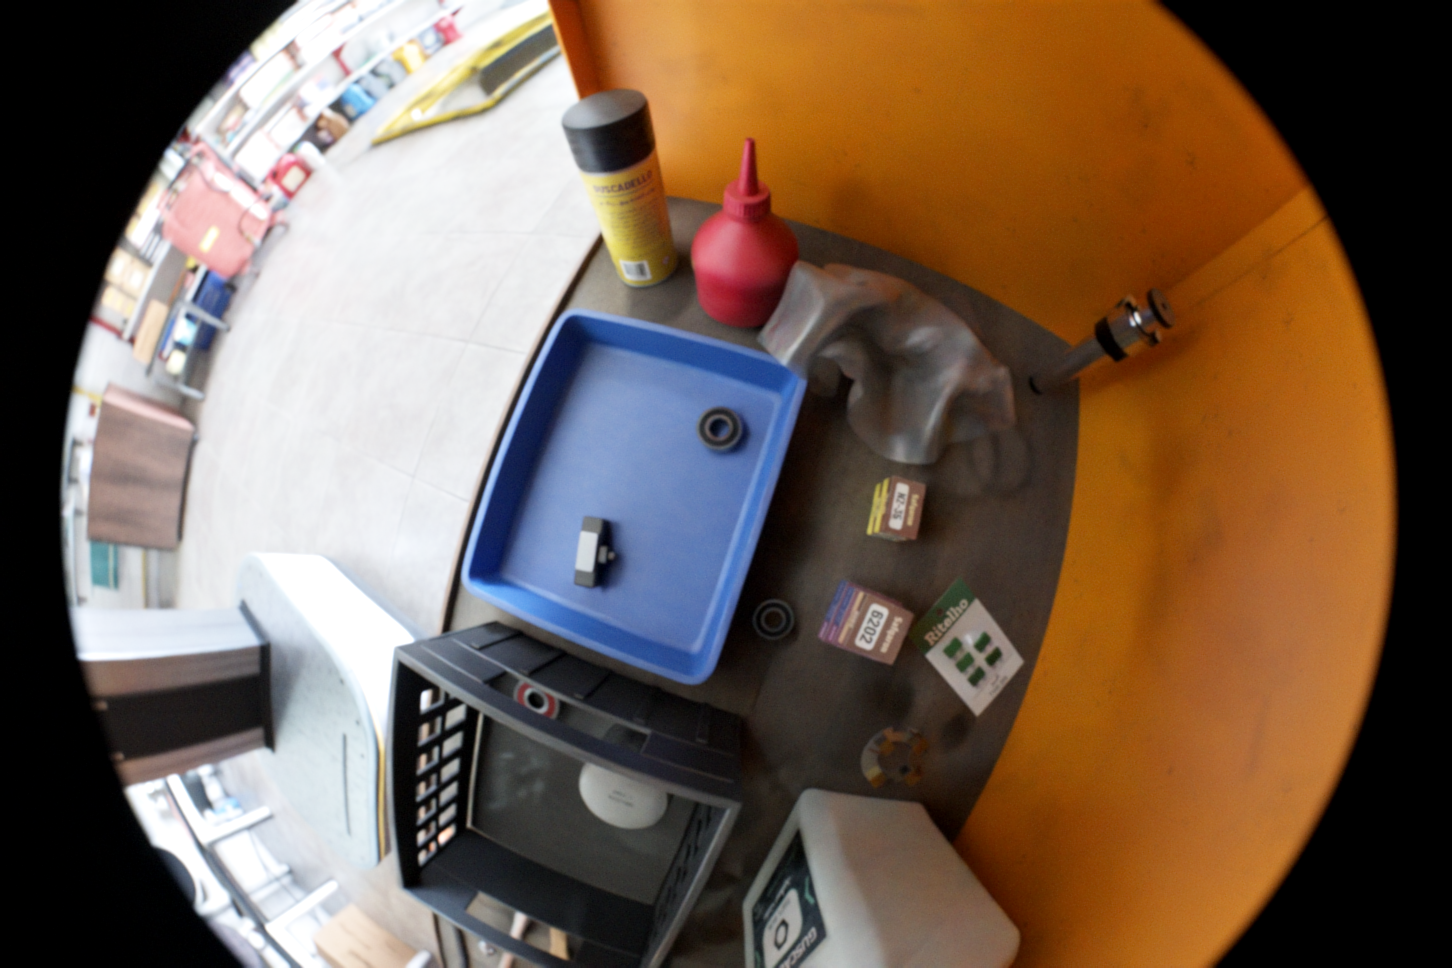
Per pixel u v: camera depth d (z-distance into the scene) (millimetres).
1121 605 250
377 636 453
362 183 768
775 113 252
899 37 136
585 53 190
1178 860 70
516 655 285
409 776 211
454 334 671
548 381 341
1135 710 190
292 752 330
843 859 215
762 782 333
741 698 342
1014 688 338
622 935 247
